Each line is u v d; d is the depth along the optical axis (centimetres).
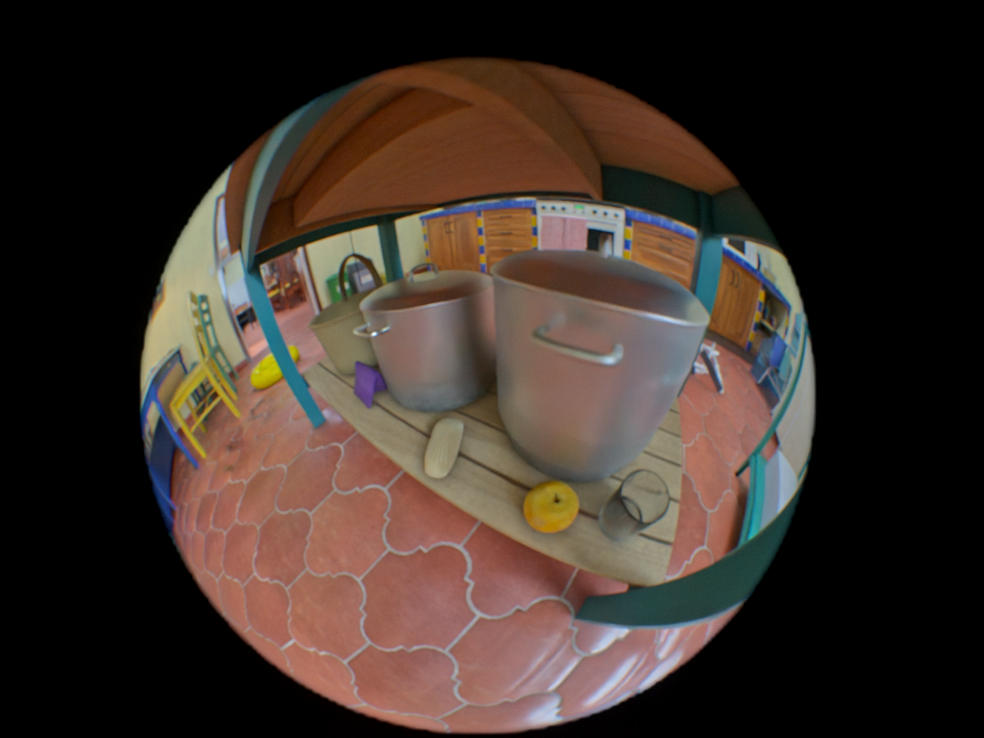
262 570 31.6
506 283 22.6
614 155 20.5
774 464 19.4
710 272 26.3
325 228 55.4
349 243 210.5
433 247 239.5
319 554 42.4
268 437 77.1
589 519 29.9
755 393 69.8
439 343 40.3
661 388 18.9
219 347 105.2
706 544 30.9
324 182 17.7
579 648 22.8
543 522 26.2
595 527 28.6
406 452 43.1
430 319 37.1
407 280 45.2
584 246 145.4
